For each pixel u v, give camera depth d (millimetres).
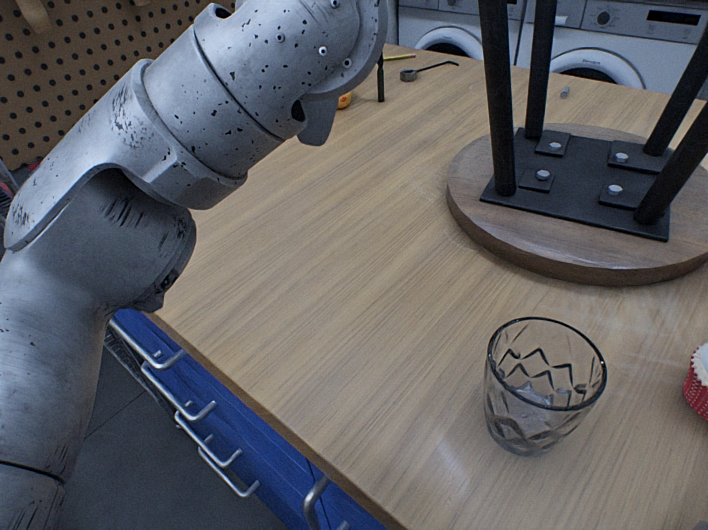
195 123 171
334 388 408
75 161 176
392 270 516
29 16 621
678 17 1413
